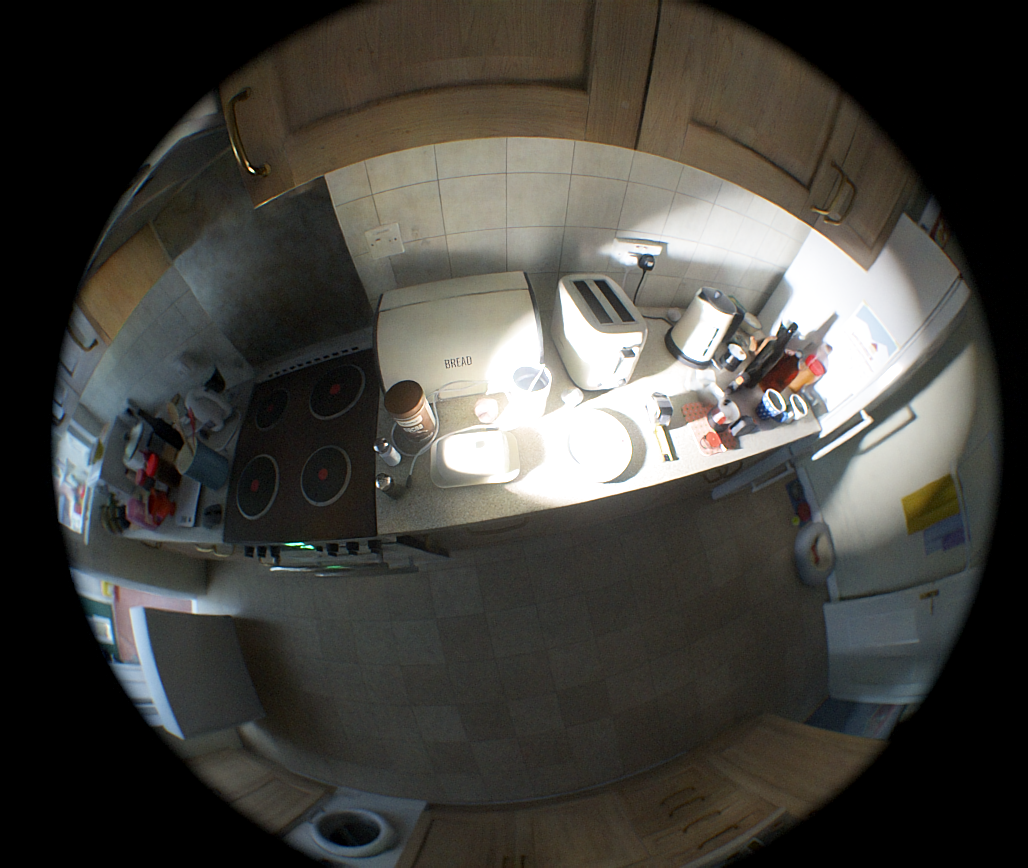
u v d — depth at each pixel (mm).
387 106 129
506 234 598
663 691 1017
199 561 1027
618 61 101
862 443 995
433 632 1165
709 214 556
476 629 1189
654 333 834
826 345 626
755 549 1370
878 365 419
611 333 548
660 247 646
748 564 1329
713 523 1455
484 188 473
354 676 989
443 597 1253
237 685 657
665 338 811
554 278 751
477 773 769
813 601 1152
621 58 96
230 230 293
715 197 499
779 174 202
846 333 522
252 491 542
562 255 682
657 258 682
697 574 1321
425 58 84
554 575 1330
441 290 610
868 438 942
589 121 187
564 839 318
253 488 546
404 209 471
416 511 561
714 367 787
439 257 616
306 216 383
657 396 632
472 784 722
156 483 415
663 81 117
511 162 423
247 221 305
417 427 576
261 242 373
